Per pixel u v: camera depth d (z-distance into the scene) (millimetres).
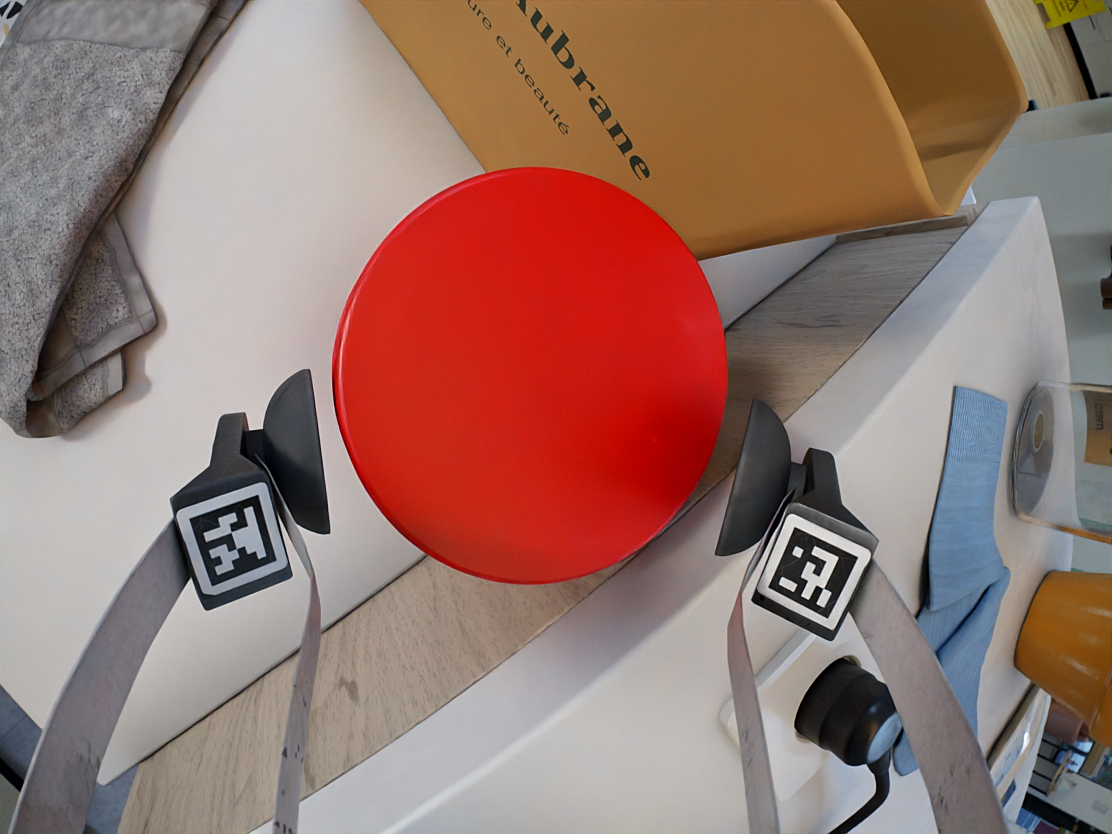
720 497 194
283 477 107
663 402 140
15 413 165
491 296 119
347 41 229
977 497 223
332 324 250
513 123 213
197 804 173
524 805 143
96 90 173
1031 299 241
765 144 126
